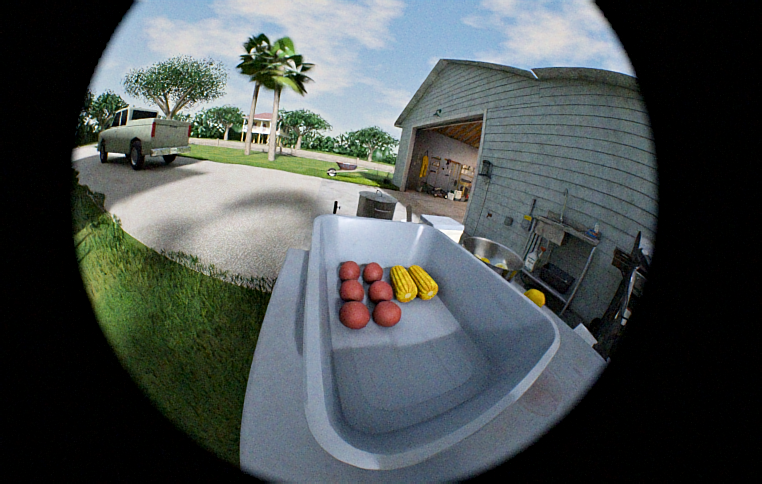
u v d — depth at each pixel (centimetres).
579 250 98.3
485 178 293.5
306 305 15.8
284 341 20.5
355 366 18.8
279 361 16.7
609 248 51.8
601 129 66.5
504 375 12.3
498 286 24.2
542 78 150.8
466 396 12.2
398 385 15.9
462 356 20.2
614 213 51.8
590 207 91.2
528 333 14.4
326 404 6.5
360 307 26.6
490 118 282.2
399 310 27.8
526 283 156.0
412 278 39.9
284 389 12.7
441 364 19.2
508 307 20.4
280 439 5.1
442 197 778.3
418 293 36.0
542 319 13.4
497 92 257.3
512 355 14.4
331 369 15.1
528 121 194.9
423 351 22.2
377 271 38.9
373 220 45.9
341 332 24.9
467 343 23.1
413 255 48.9
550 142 156.9
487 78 280.1
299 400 11.7
